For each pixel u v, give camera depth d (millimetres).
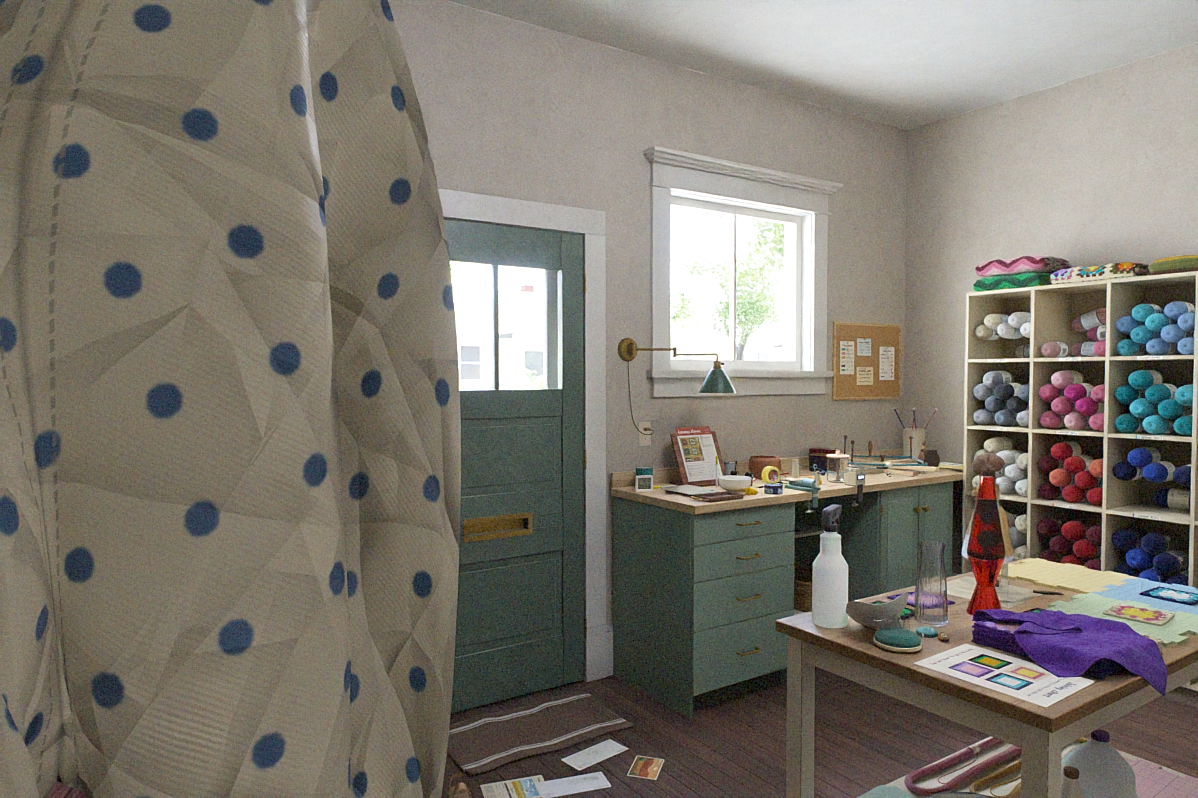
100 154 123
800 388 4265
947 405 4558
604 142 3534
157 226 126
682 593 3178
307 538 138
